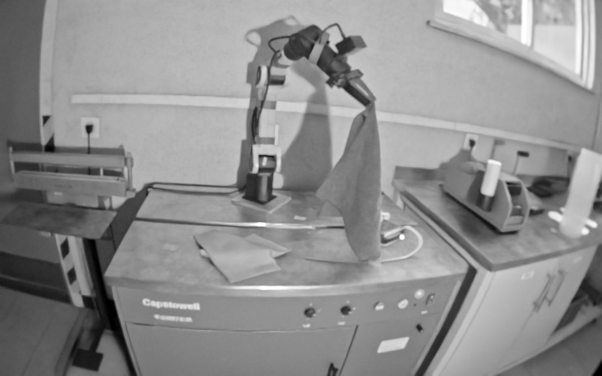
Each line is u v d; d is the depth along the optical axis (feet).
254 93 3.931
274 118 3.457
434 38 3.975
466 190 3.643
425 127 4.361
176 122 3.908
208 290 2.177
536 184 5.015
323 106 4.022
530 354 3.542
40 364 3.095
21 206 2.837
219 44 3.691
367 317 2.511
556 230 3.041
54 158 2.900
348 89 2.395
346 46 2.224
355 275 2.443
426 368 3.298
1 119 3.731
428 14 3.859
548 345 3.639
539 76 4.373
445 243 3.443
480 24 4.144
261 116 3.411
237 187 4.270
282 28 3.726
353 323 2.510
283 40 3.774
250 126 4.049
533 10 4.146
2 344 3.082
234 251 2.507
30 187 2.930
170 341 2.342
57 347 3.532
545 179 5.029
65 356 3.332
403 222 3.447
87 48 3.441
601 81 4.651
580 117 4.811
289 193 3.996
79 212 2.989
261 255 2.531
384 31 3.877
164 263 2.336
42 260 4.534
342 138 4.251
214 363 2.479
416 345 2.776
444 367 2.969
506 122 4.539
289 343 2.490
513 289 2.706
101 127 3.780
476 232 2.979
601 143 5.185
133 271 2.168
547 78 4.409
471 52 4.098
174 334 2.321
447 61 4.100
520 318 2.965
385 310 2.517
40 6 3.348
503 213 2.946
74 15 3.267
